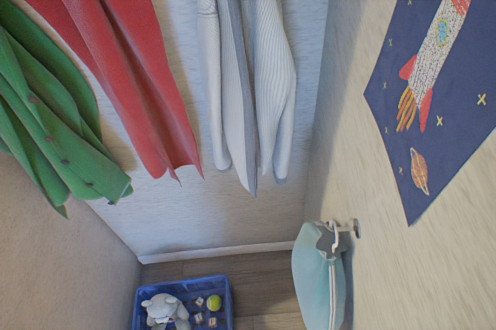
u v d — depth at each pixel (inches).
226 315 67.27
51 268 44.34
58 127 32.32
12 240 38.37
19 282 38.99
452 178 13.47
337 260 29.45
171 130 40.91
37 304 41.55
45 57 31.36
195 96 37.52
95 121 38.81
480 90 11.43
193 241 68.26
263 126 33.84
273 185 53.39
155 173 39.23
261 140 35.66
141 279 72.64
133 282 69.02
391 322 22.18
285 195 56.12
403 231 18.50
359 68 23.07
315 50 33.81
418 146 15.71
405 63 16.30
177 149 44.35
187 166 47.86
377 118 20.31
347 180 28.71
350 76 25.22
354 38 23.67
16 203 39.34
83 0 23.96
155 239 66.20
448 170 13.56
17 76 27.58
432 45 13.91
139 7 25.65
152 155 36.91
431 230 15.53
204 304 68.61
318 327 32.74
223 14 25.07
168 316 61.31
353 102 25.00
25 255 40.09
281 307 67.79
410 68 15.85
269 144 36.84
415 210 16.48
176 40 31.97
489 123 11.16
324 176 38.56
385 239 21.32
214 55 26.42
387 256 21.34
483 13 11.06
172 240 67.15
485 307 12.57
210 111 31.80
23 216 40.21
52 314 44.08
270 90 29.45
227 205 57.56
